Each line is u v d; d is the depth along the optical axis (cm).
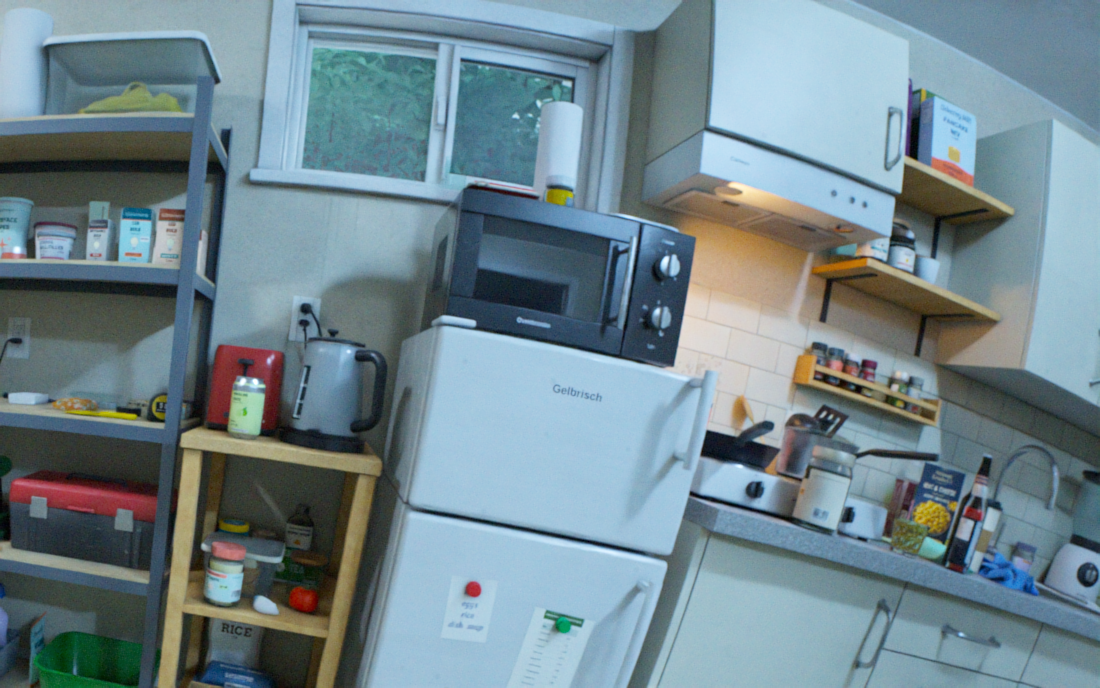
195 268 130.6
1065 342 73.5
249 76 139.9
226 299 160.8
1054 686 77.6
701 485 101.5
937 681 88.4
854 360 114.1
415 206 140.9
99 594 197.8
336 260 150.5
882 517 91.0
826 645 95.1
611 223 94.2
